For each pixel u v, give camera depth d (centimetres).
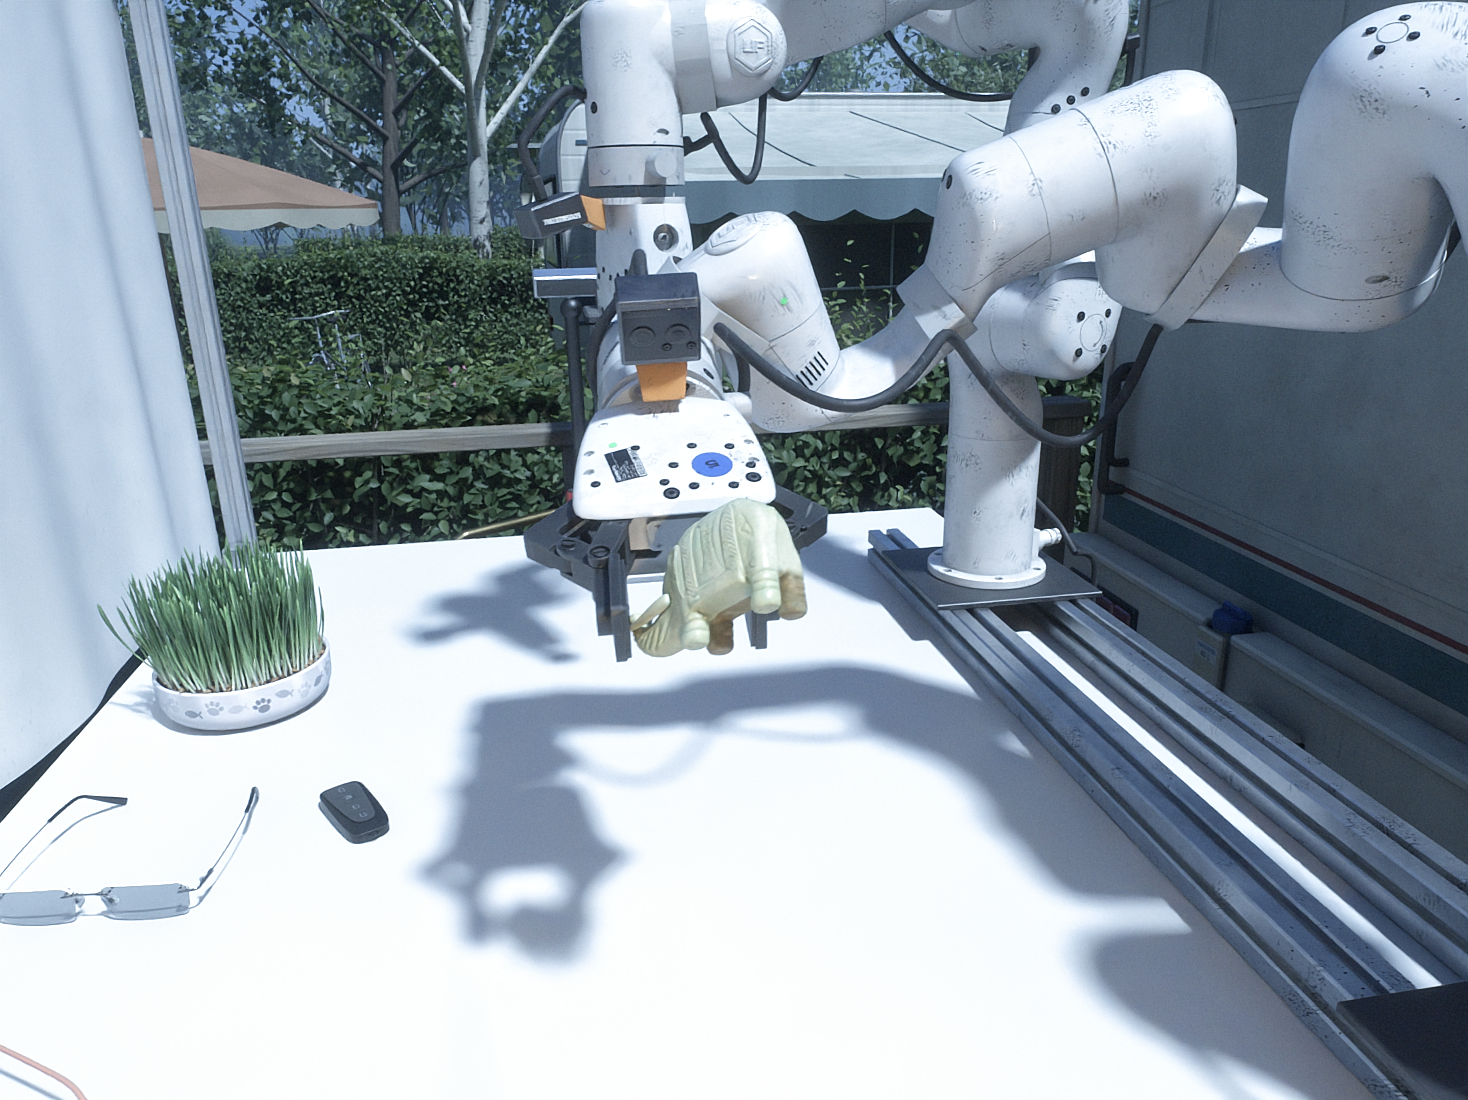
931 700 92.7
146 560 109.5
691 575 42.8
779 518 42.2
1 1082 53.4
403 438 201.4
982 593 105.1
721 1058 54.0
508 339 1216.2
